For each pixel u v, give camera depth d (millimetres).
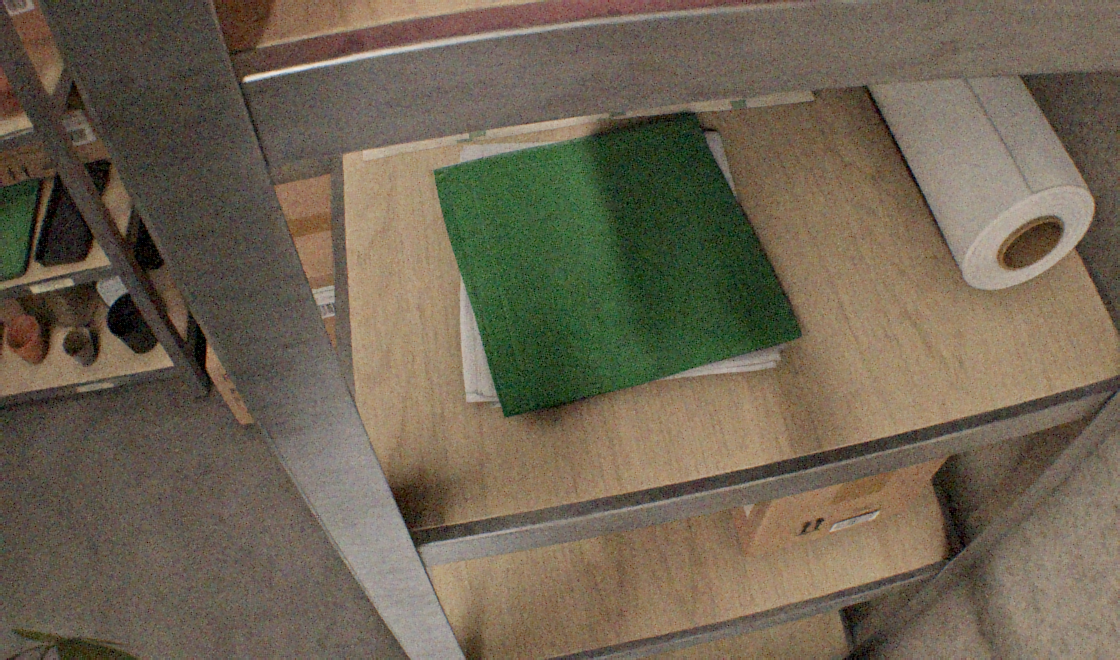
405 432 447
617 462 439
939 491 759
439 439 445
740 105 569
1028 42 216
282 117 193
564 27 190
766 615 704
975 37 212
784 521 674
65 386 1913
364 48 185
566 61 197
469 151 532
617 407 455
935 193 479
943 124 469
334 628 1767
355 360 469
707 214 502
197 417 2022
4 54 1166
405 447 443
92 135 1693
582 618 703
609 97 209
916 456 457
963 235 456
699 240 493
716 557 730
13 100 1348
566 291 475
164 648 1724
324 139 201
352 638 1757
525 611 706
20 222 1688
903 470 652
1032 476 610
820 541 736
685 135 533
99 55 162
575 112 211
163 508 1897
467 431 448
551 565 727
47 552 1823
